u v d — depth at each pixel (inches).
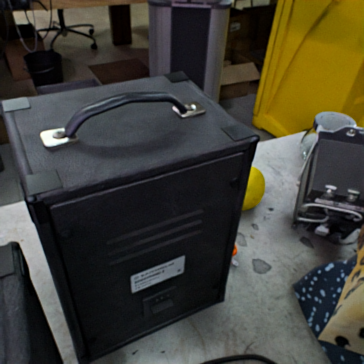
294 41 75.86
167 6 48.72
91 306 14.07
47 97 14.01
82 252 11.93
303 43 75.01
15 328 6.94
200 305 18.39
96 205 10.90
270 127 89.20
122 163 10.95
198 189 12.62
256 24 140.12
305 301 19.04
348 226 20.95
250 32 144.34
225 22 50.58
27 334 6.97
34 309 8.53
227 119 13.16
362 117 79.14
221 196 13.49
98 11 167.83
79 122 11.45
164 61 53.68
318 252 22.70
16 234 23.18
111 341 16.47
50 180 10.19
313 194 18.94
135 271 13.98
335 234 22.97
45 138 11.58
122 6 128.62
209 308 19.52
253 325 18.88
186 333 18.44
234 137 12.17
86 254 12.08
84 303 13.74
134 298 15.14
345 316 14.42
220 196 13.46
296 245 23.07
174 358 17.50
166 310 17.07
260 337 18.41
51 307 19.37
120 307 15.07
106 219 11.47
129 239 12.61
